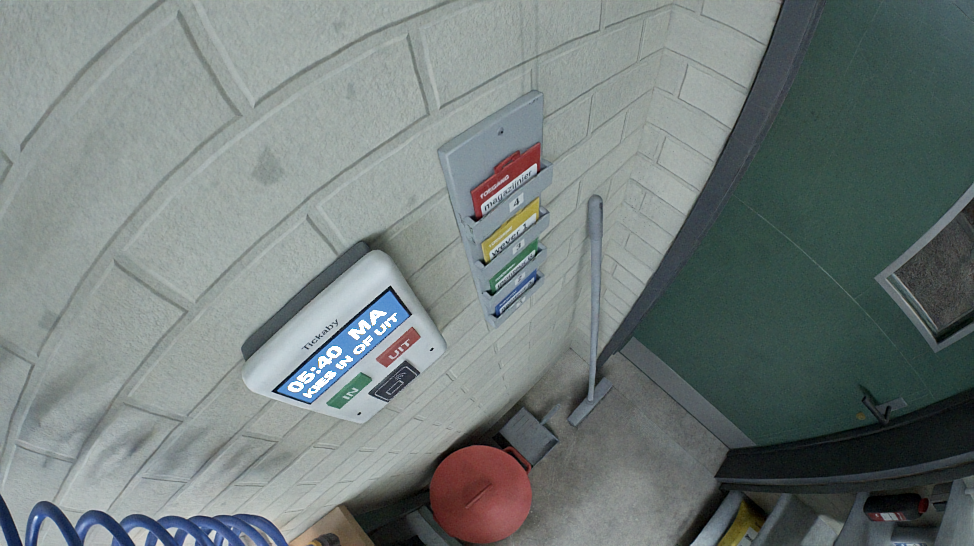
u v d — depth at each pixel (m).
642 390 1.563
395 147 0.228
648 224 0.726
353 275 0.227
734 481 1.118
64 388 0.092
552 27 0.252
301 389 0.232
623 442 1.446
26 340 0.062
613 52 0.340
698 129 0.475
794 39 0.250
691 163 0.531
